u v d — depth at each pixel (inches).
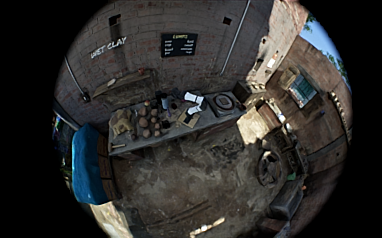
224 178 59.99
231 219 38.95
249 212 42.45
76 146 15.73
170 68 39.97
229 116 62.74
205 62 45.62
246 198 50.90
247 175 63.29
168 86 49.03
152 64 33.35
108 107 35.05
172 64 38.59
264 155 58.07
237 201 49.24
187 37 29.02
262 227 25.32
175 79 47.35
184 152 66.34
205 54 40.91
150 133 37.48
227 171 63.57
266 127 99.15
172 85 49.83
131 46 21.03
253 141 83.83
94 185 14.56
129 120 37.39
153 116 44.01
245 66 59.94
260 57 55.16
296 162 69.21
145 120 38.41
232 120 72.50
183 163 61.50
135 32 17.21
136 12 10.23
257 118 103.93
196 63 44.01
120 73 26.99
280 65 72.49
